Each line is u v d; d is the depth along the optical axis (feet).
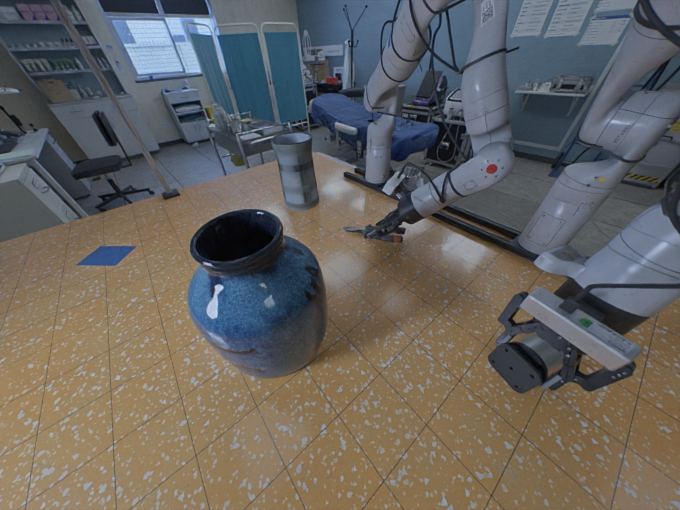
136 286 1.911
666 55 0.939
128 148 12.716
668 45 0.901
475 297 1.677
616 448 1.033
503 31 1.141
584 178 1.449
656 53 0.938
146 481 1.021
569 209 1.575
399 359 1.369
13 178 5.256
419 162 10.924
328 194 2.979
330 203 2.802
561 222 1.637
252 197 3.012
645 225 0.749
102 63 11.310
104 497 0.989
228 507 0.951
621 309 0.802
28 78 10.467
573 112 8.931
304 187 2.529
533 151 10.371
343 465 1.031
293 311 0.886
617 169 1.326
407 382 1.274
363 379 1.296
